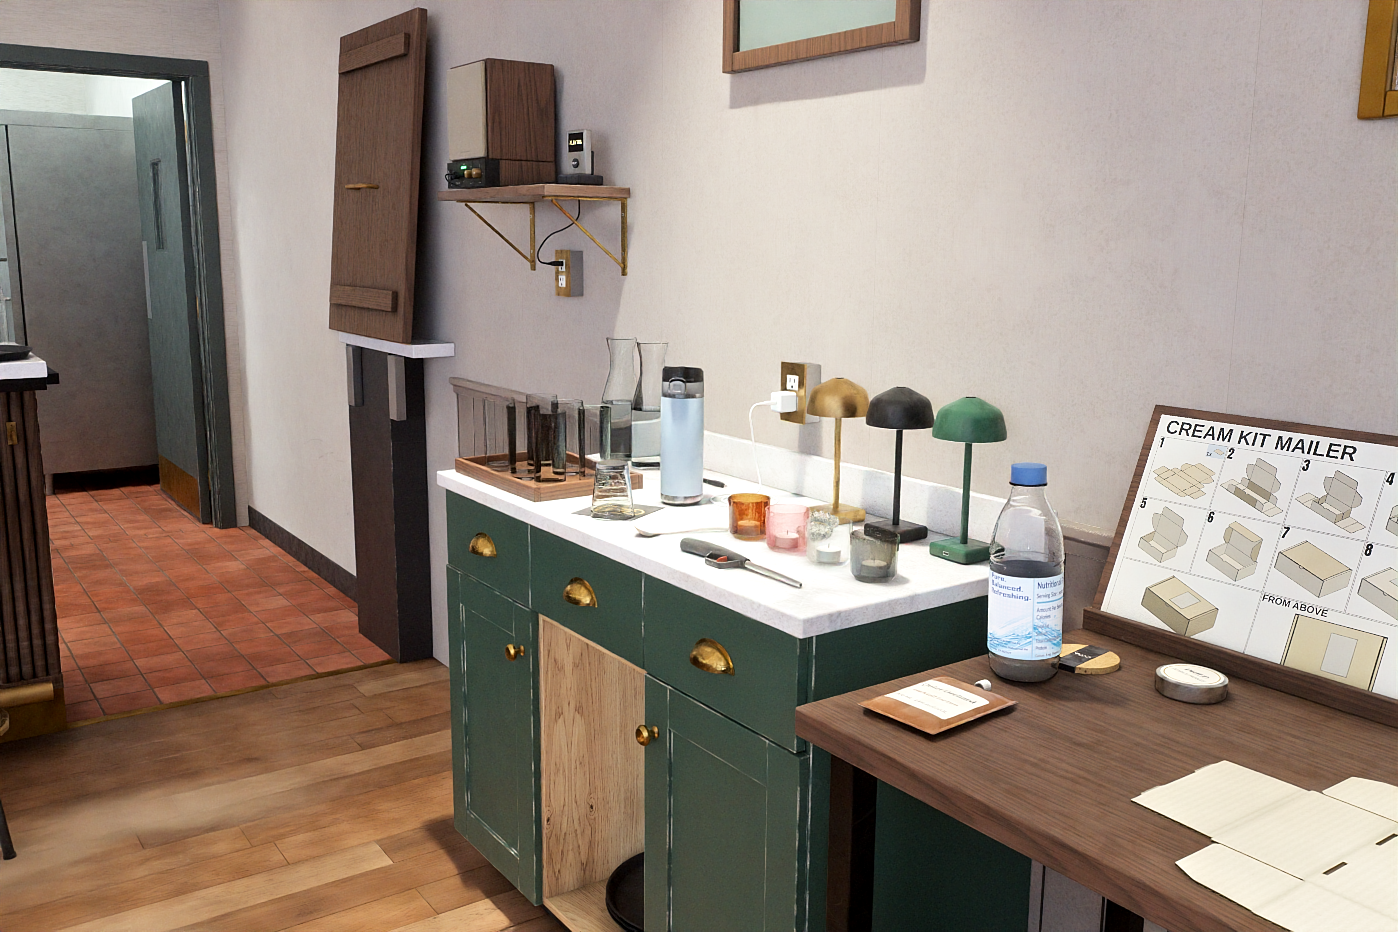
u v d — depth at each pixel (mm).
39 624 3321
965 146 1929
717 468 2539
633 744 2426
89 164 6319
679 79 2554
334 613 4486
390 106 3588
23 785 3066
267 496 5529
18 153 6127
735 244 2450
